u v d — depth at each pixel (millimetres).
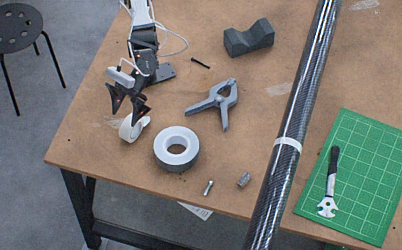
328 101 2551
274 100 2555
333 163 2376
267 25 2645
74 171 2424
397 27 2742
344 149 2439
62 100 3694
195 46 2691
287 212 2315
